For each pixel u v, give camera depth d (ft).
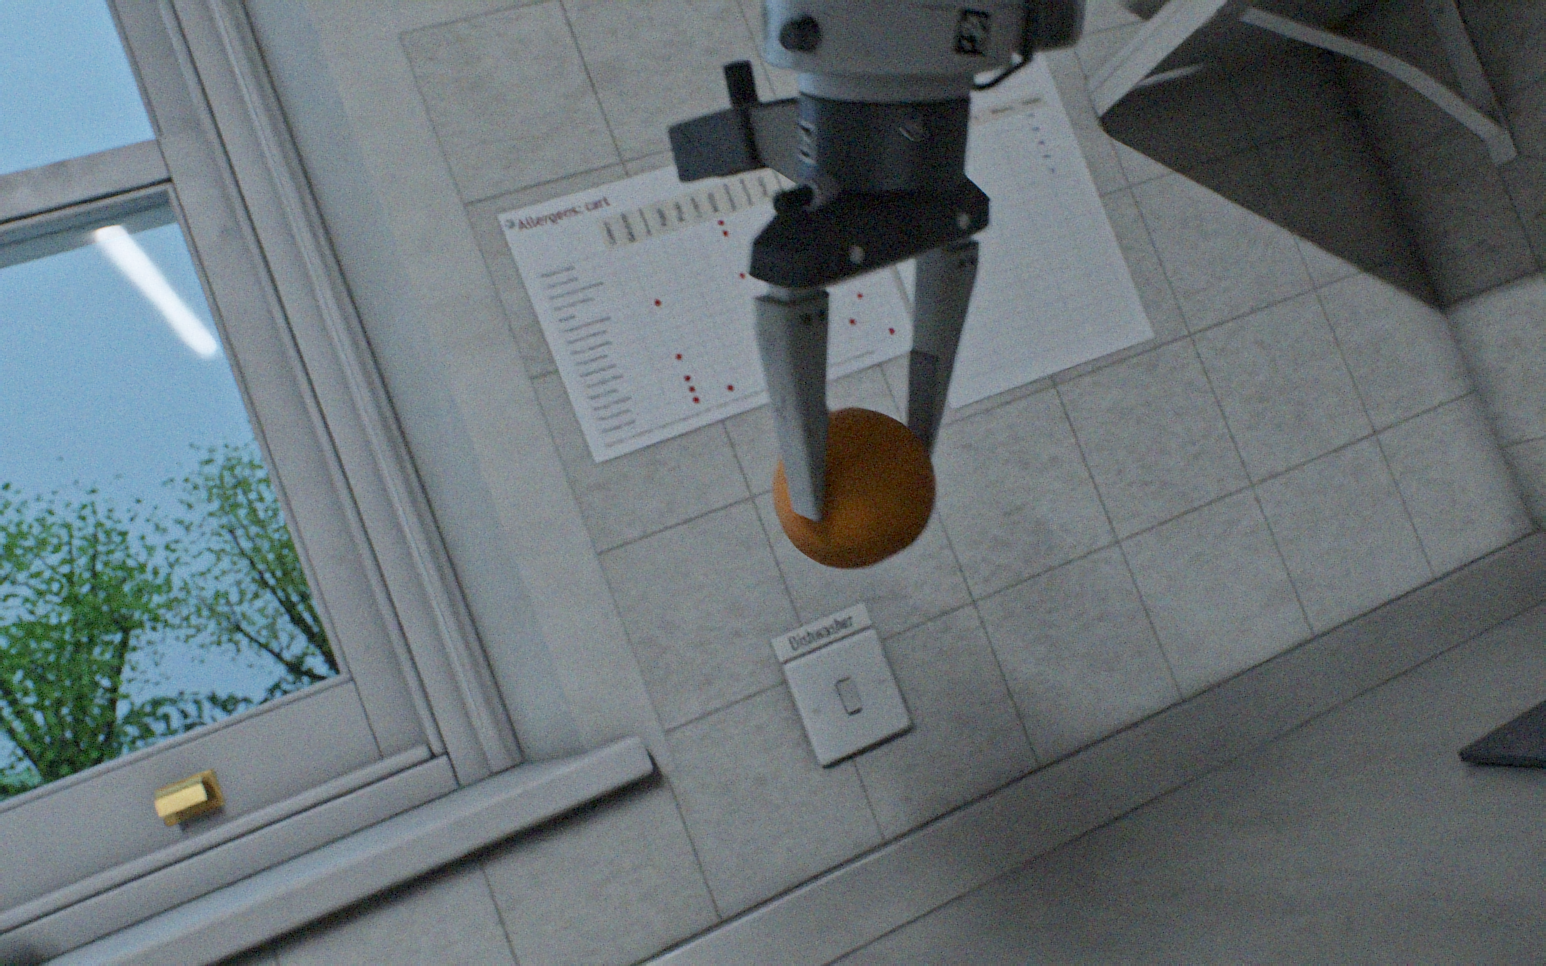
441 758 3.235
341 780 3.190
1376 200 3.748
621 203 3.120
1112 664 3.281
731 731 2.991
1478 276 3.585
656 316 3.098
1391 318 3.694
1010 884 2.981
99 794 3.104
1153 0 3.649
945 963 2.643
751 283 3.178
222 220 3.395
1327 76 3.774
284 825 3.113
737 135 1.433
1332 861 2.393
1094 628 3.284
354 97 2.998
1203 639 3.363
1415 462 3.636
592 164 3.122
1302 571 3.477
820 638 3.078
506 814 2.741
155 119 3.583
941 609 3.180
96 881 3.010
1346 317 3.652
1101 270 3.454
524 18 3.135
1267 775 3.049
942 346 1.570
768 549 3.085
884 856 2.994
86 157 3.328
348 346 3.286
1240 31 3.414
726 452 3.096
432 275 2.980
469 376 2.966
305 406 3.318
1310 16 3.535
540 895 2.821
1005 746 3.168
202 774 3.165
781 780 3.004
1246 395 3.520
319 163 3.232
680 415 3.075
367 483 3.292
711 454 3.085
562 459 2.986
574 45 3.159
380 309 3.175
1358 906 2.161
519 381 2.995
